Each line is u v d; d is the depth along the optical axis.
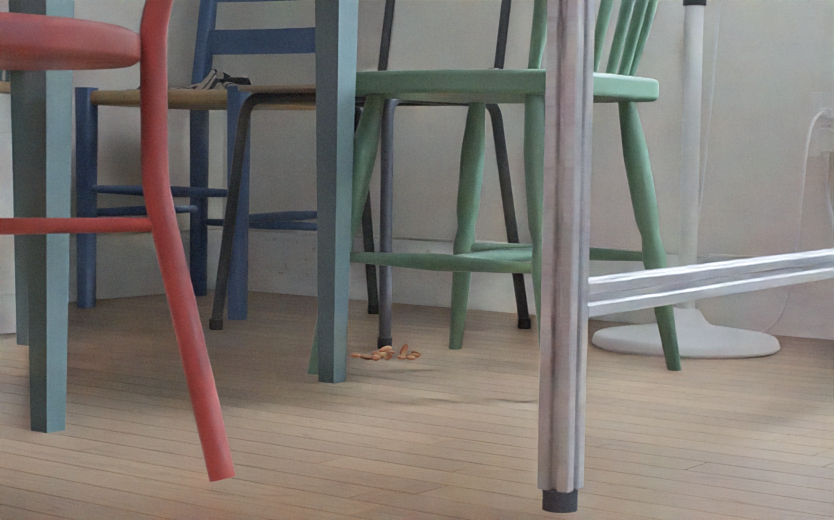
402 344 2.805
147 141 1.576
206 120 3.642
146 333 2.908
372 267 3.293
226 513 1.481
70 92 1.874
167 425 1.947
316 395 2.204
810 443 1.894
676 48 3.143
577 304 1.505
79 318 3.144
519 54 3.353
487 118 3.407
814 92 2.946
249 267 3.808
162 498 1.541
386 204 2.739
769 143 3.040
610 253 2.544
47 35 1.424
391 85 2.305
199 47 3.636
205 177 3.650
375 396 2.204
